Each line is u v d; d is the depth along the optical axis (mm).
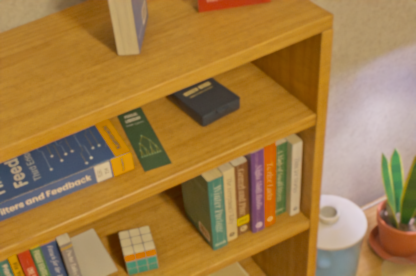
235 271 1491
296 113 1011
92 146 992
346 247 1379
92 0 1060
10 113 863
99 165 958
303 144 1078
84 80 888
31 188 946
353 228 1401
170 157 990
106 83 873
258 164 1060
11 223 948
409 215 1526
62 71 916
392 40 1438
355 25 1367
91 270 1171
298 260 1279
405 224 1556
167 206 1258
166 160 986
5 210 946
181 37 924
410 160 1744
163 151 1002
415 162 1385
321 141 1042
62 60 938
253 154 1041
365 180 1717
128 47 907
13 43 1003
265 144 997
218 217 1103
